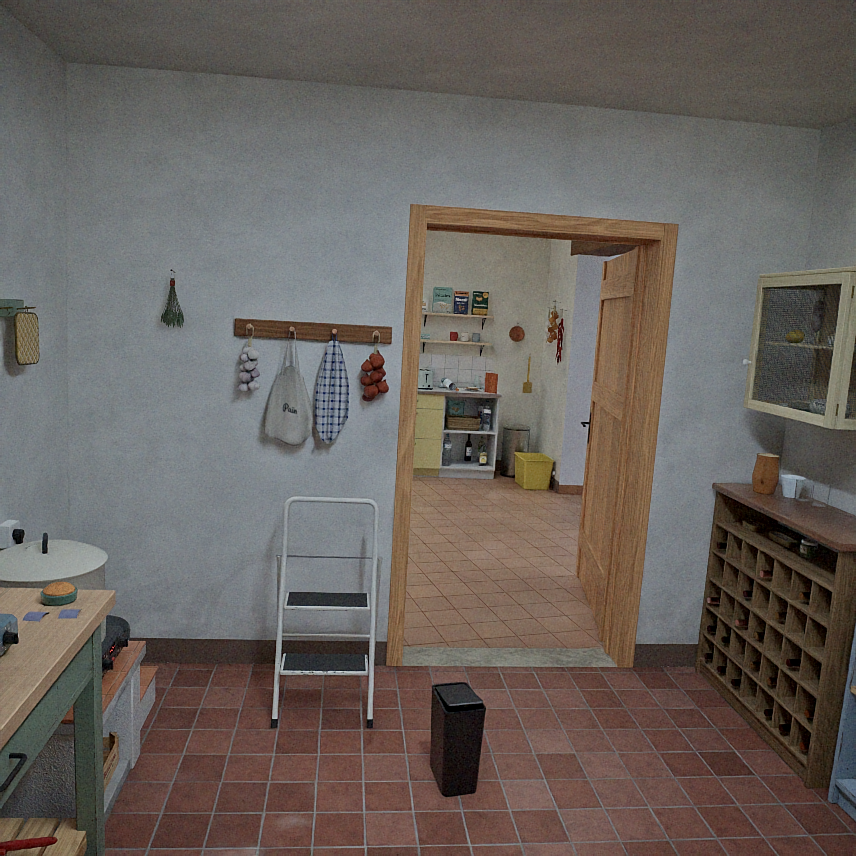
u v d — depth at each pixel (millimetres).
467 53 2670
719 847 2389
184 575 3368
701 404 3487
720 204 3356
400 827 2409
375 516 3153
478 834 2396
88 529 3295
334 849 2291
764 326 3173
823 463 3249
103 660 2341
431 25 2428
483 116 3199
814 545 2972
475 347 7980
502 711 3167
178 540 3341
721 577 3541
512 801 2572
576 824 2469
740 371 3482
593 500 4515
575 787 2669
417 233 3234
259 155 3134
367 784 2622
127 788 2515
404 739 2919
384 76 2988
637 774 2766
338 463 3361
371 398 3259
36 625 1785
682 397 3473
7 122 2521
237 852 2251
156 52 2836
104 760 2577
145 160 3092
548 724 3083
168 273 3168
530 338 8024
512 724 3069
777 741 2948
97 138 3061
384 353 3308
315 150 3153
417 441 7566
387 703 3182
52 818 2074
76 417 3219
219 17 2454
